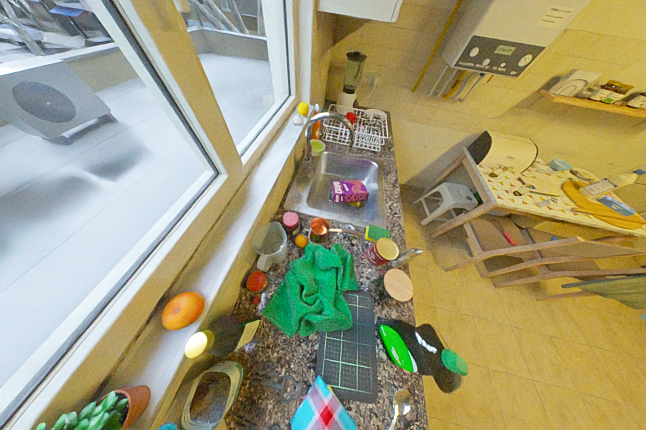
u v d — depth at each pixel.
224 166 0.382
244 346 0.451
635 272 0.866
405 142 1.628
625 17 0.831
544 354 1.234
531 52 0.814
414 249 0.500
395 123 1.499
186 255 0.329
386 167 0.969
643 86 1.004
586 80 0.976
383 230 0.670
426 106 1.337
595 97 1.029
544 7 0.707
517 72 0.880
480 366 1.159
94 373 0.218
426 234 1.764
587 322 1.393
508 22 0.758
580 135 1.275
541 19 0.732
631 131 1.190
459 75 1.142
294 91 0.804
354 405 0.406
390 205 0.799
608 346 1.303
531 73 1.061
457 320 1.313
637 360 1.265
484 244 1.231
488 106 1.250
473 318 1.332
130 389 0.227
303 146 0.971
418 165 1.815
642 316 1.456
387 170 0.954
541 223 1.777
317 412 0.378
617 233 1.148
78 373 0.201
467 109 1.294
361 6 0.593
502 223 1.369
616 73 0.986
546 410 1.059
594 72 0.956
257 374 0.422
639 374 1.215
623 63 0.950
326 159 1.042
